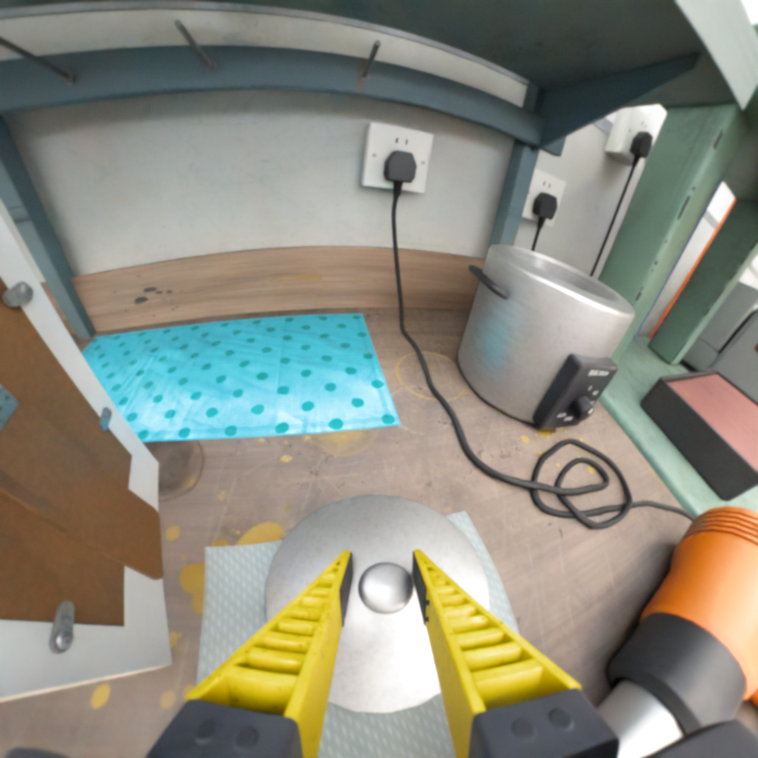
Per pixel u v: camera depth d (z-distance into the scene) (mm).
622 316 182
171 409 224
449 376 323
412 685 96
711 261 361
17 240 195
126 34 121
